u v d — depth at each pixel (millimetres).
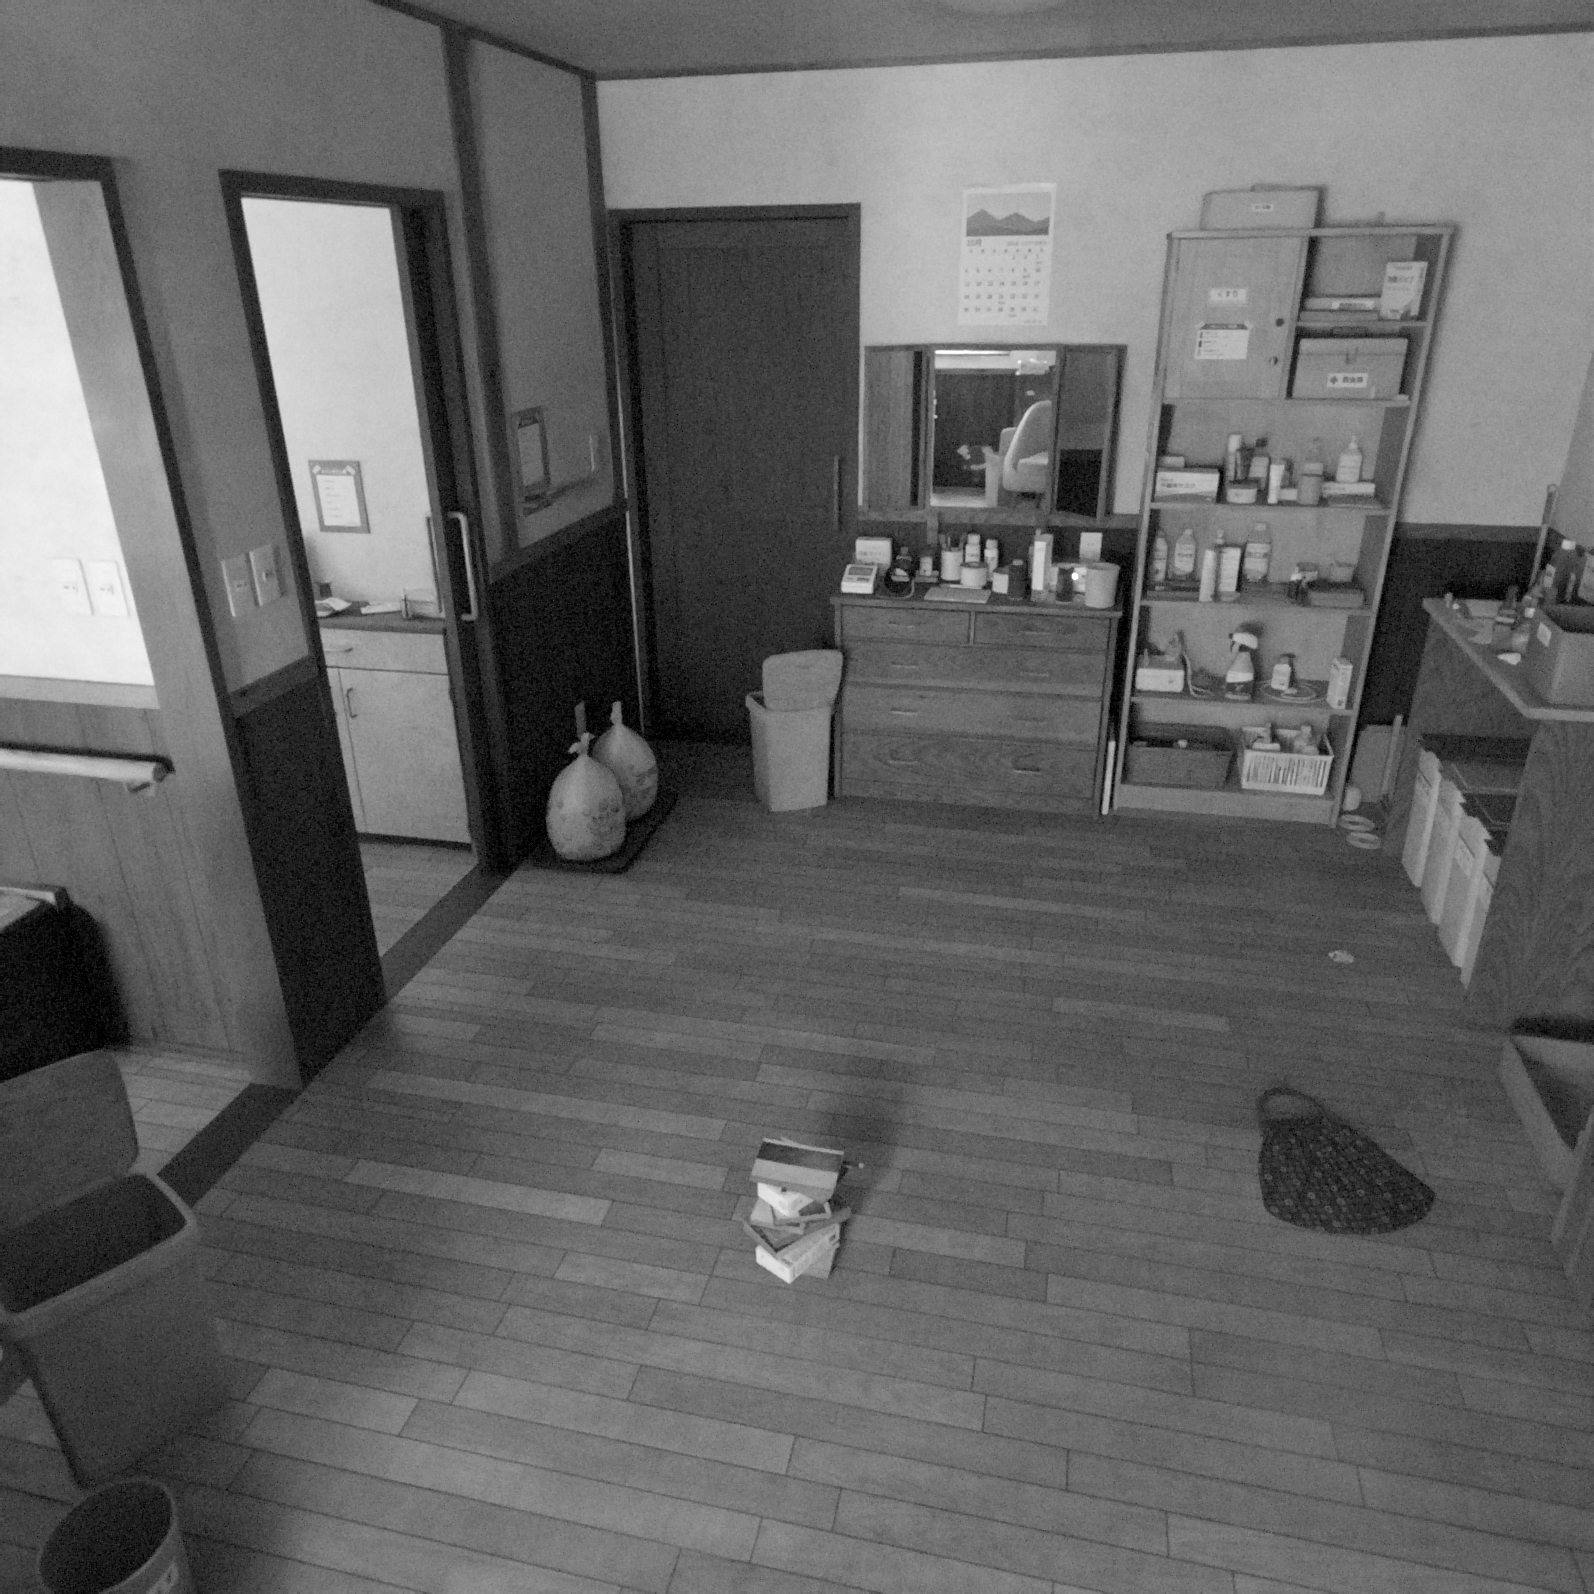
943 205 3904
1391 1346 2144
